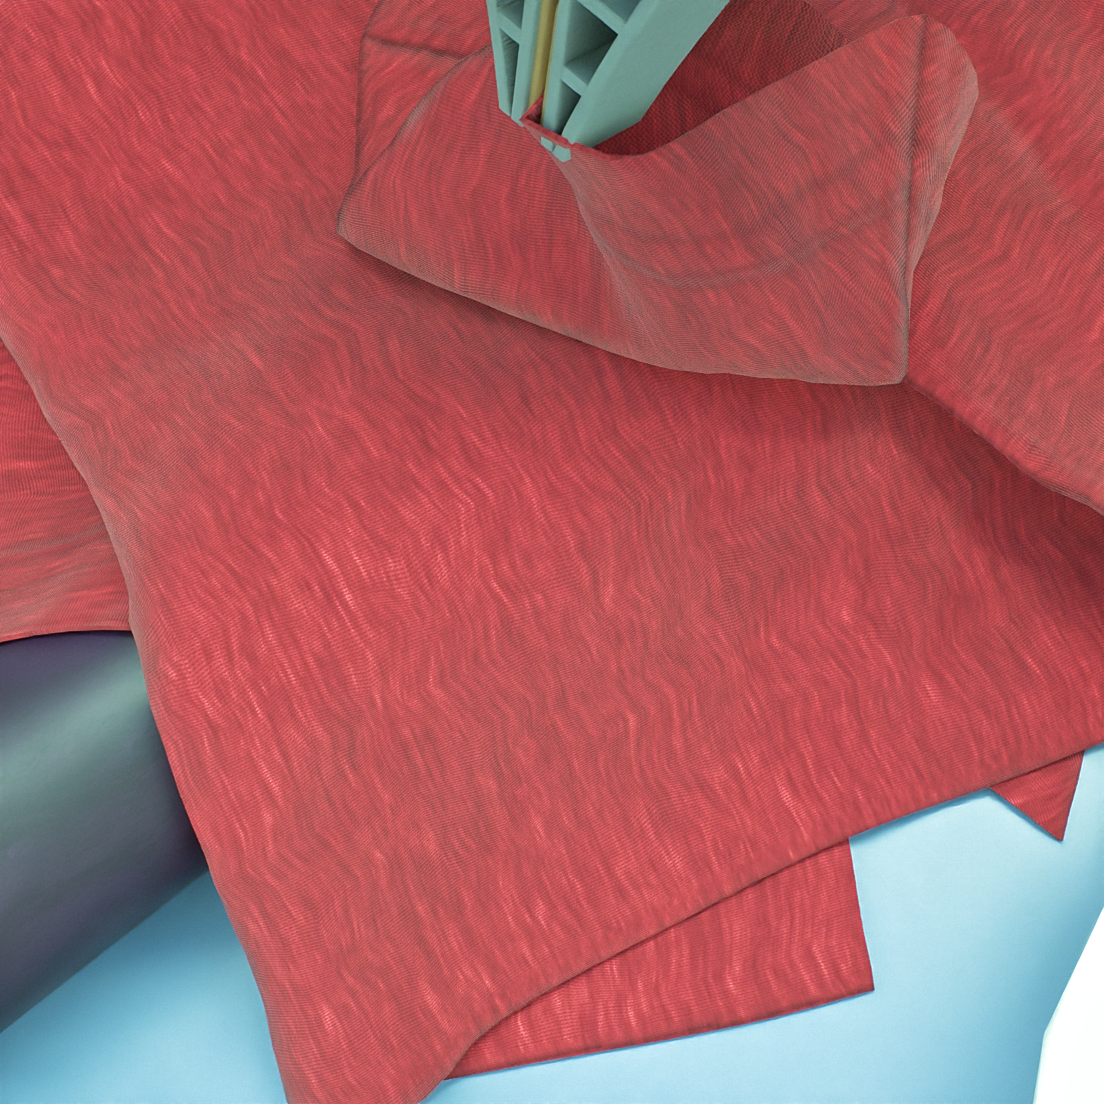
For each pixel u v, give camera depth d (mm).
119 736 377
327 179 408
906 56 372
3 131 411
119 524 379
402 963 393
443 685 381
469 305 389
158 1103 406
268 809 374
